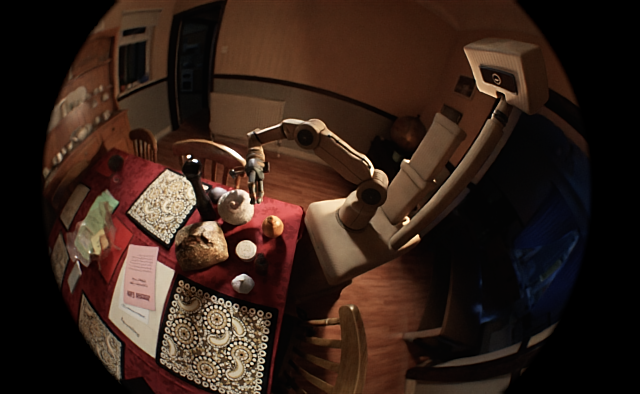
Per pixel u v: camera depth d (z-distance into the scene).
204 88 2.475
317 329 0.827
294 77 1.467
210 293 0.308
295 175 1.911
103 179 0.313
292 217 0.578
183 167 0.303
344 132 1.880
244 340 0.250
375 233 0.516
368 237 0.496
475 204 2.748
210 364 0.161
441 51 0.942
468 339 0.428
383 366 0.621
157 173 0.505
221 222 0.477
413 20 0.787
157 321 0.172
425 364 0.536
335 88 1.523
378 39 1.062
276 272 0.420
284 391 0.233
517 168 1.672
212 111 1.630
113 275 0.157
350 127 1.826
